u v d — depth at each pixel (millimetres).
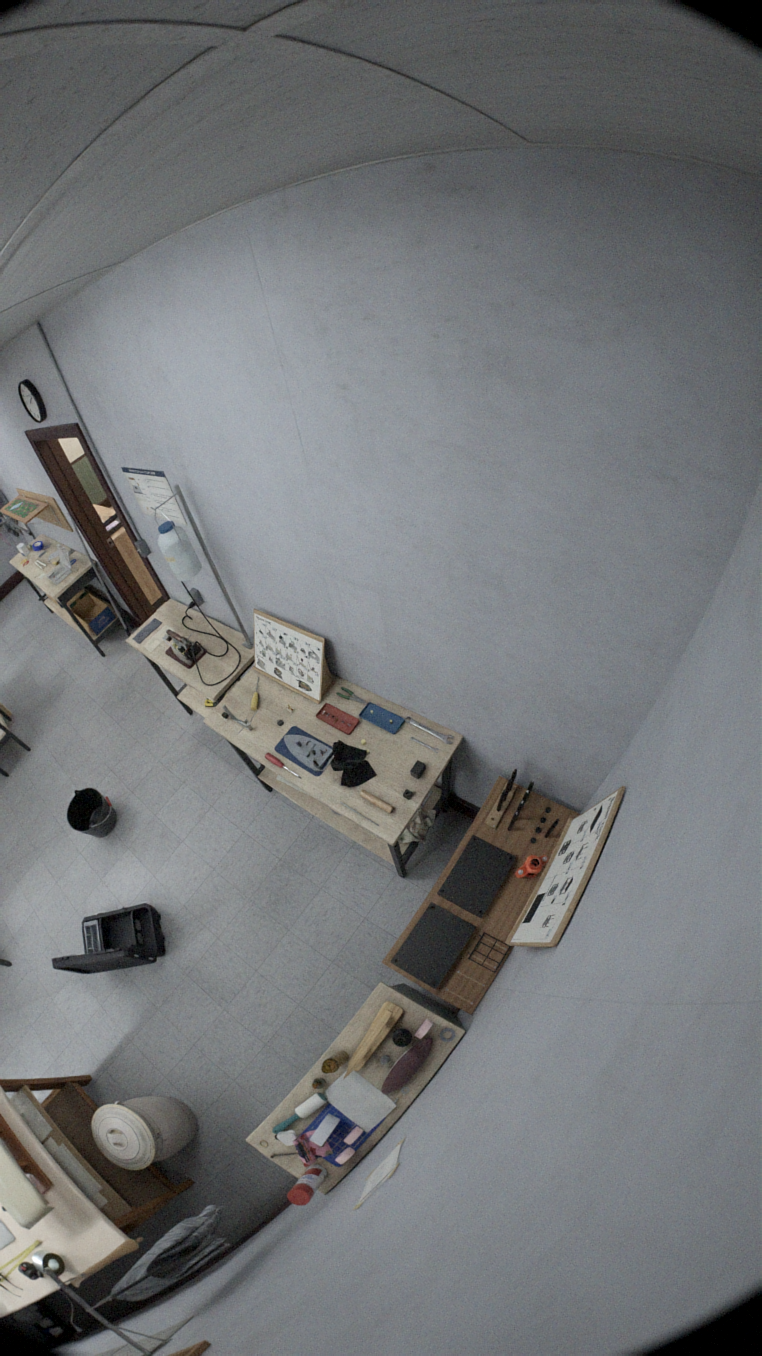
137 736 3241
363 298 748
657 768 759
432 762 1815
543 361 662
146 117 151
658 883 456
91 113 110
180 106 151
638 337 519
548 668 1270
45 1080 1347
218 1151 1398
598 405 662
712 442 562
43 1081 1328
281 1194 1214
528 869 1502
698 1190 67
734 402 483
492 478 935
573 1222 114
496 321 650
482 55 103
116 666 3779
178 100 139
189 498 1782
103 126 138
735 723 429
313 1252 370
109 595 3600
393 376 872
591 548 903
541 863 1504
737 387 461
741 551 606
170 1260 425
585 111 175
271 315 891
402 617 1533
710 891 306
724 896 274
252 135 264
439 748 1849
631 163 278
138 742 3204
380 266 668
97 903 2426
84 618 3993
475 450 906
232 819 2708
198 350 1101
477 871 1606
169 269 887
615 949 468
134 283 978
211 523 1830
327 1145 910
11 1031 1815
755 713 375
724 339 419
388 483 1131
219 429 1338
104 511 3918
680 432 593
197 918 2322
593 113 174
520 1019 683
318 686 2050
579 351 605
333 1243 365
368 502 1226
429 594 1364
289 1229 667
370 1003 1238
